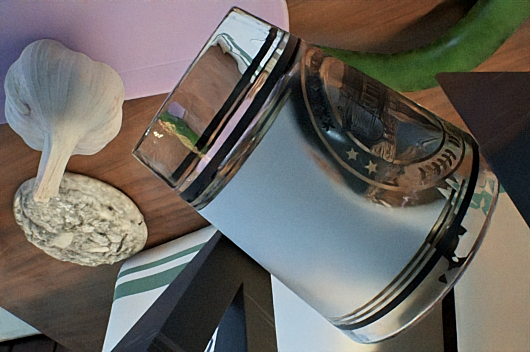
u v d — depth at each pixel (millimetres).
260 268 146
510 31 254
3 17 292
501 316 274
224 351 133
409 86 272
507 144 63
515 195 60
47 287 504
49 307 532
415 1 273
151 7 284
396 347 336
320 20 286
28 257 470
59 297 515
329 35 292
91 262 439
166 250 426
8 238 452
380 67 272
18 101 280
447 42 262
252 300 138
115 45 303
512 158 62
